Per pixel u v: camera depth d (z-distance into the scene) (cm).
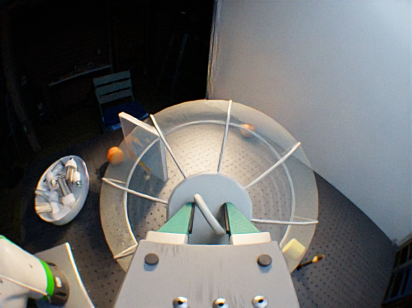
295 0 41.5
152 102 283.8
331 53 43.0
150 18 265.0
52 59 196.2
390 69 24.2
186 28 332.3
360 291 19.9
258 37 66.2
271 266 5.1
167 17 296.1
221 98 105.5
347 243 38.1
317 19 39.7
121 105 137.4
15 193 102.5
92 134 200.9
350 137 49.1
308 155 69.6
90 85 287.8
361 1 19.0
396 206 30.9
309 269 34.1
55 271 22.8
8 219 75.3
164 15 289.3
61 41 188.4
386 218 35.5
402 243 21.5
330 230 44.1
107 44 258.9
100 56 265.7
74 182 49.8
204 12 335.6
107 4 198.7
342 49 38.3
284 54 60.3
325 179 64.5
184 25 333.3
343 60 40.2
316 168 67.6
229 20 73.4
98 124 220.9
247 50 74.9
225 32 79.7
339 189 58.7
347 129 49.4
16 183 110.8
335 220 47.1
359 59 34.2
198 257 5.9
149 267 5.2
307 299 25.9
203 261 5.7
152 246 6.4
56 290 17.8
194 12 317.5
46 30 150.2
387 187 35.9
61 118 233.1
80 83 269.7
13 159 135.5
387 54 22.6
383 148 36.4
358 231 40.8
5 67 71.6
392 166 33.3
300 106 65.0
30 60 160.0
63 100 260.7
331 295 24.1
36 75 187.0
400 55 17.3
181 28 334.8
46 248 30.1
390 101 29.0
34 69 177.2
